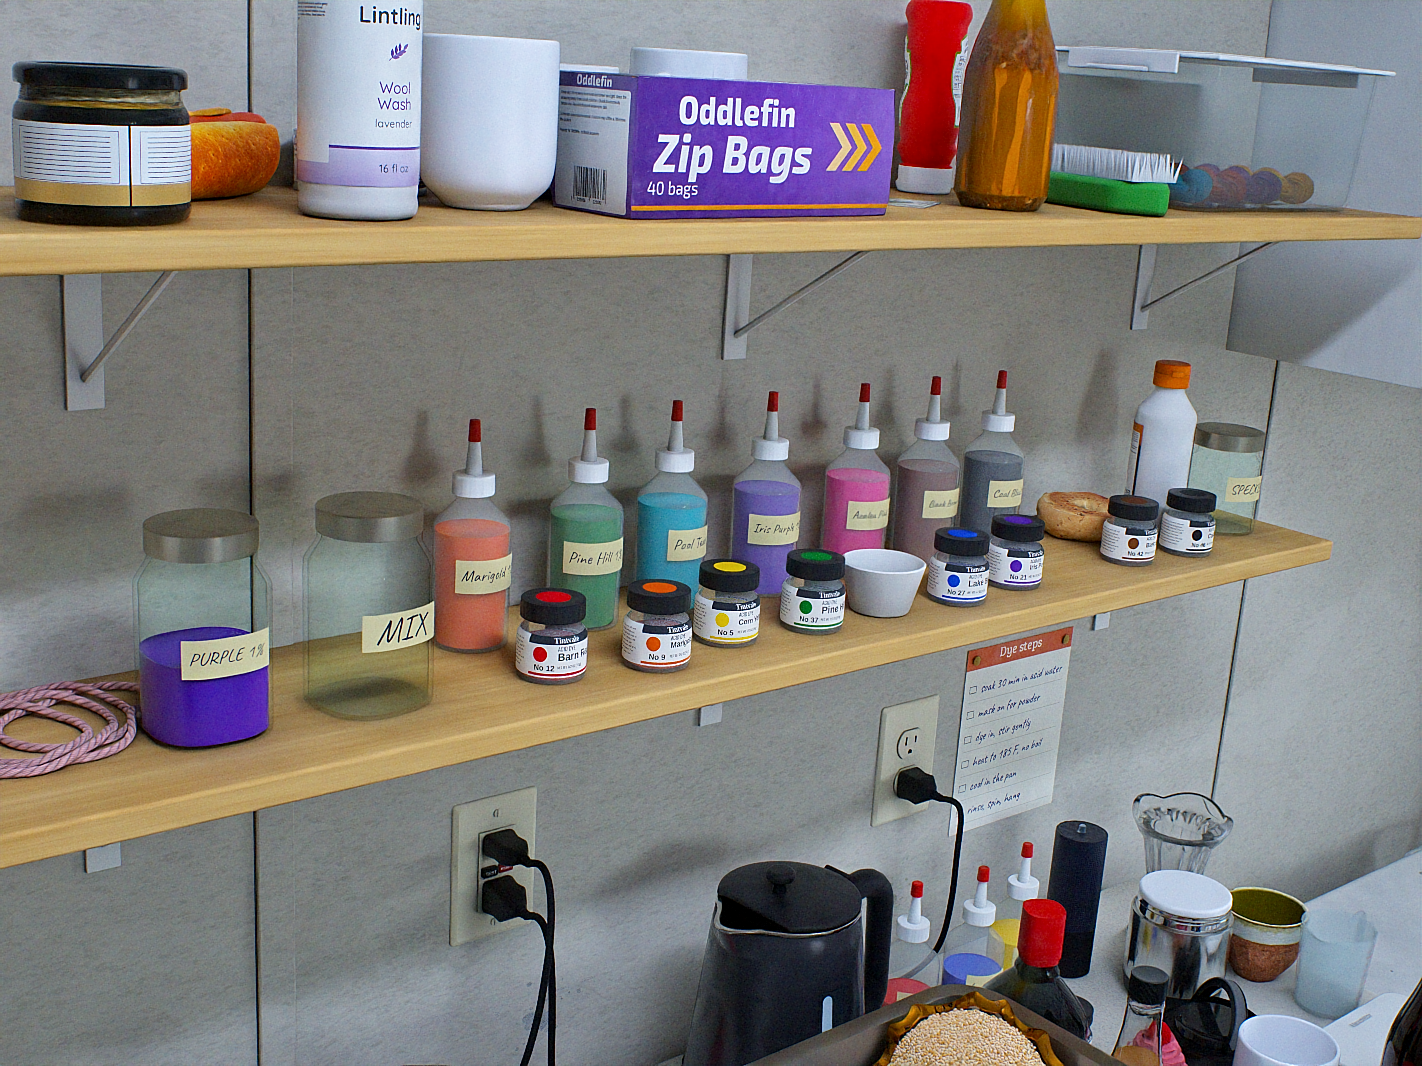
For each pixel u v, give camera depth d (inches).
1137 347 69.31
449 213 39.87
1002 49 49.95
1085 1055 49.89
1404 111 65.58
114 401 43.41
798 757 62.65
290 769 39.98
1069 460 68.32
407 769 41.83
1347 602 85.11
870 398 60.42
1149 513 60.89
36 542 43.03
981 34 50.64
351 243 35.72
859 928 54.97
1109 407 69.11
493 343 50.11
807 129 43.92
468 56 39.30
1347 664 86.66
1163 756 77.96
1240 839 84.21
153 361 43.80
